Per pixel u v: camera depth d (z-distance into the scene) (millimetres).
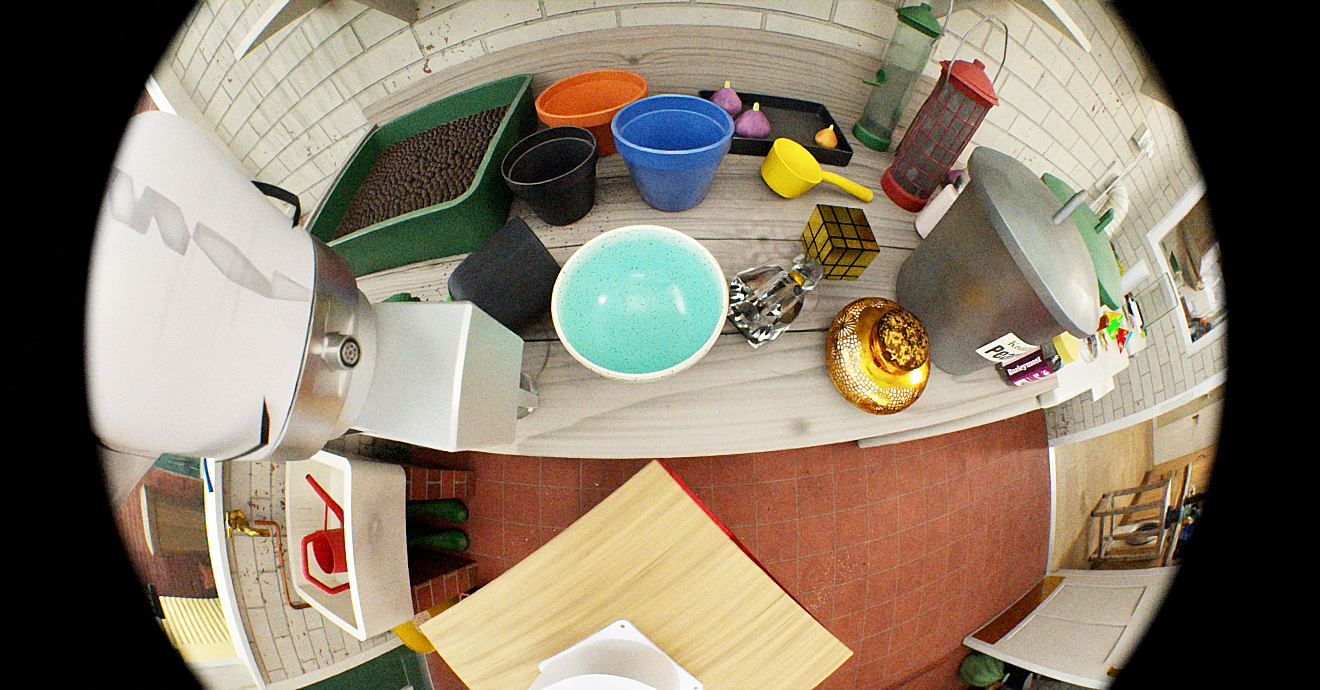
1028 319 147
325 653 309
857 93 395
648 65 392
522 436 274
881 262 328
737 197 366
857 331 246
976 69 150
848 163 384
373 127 378
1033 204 118
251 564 234
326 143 392
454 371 87
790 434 265
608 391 287
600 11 319
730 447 265
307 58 194
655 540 282
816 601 852
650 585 265
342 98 318
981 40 203
